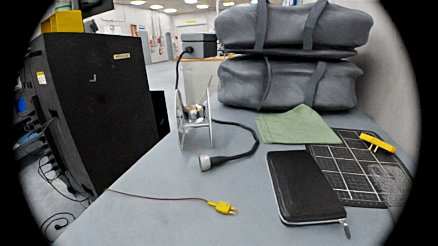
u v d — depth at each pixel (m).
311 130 0.480
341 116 0.578
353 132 0.467
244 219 0.252
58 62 0.727
